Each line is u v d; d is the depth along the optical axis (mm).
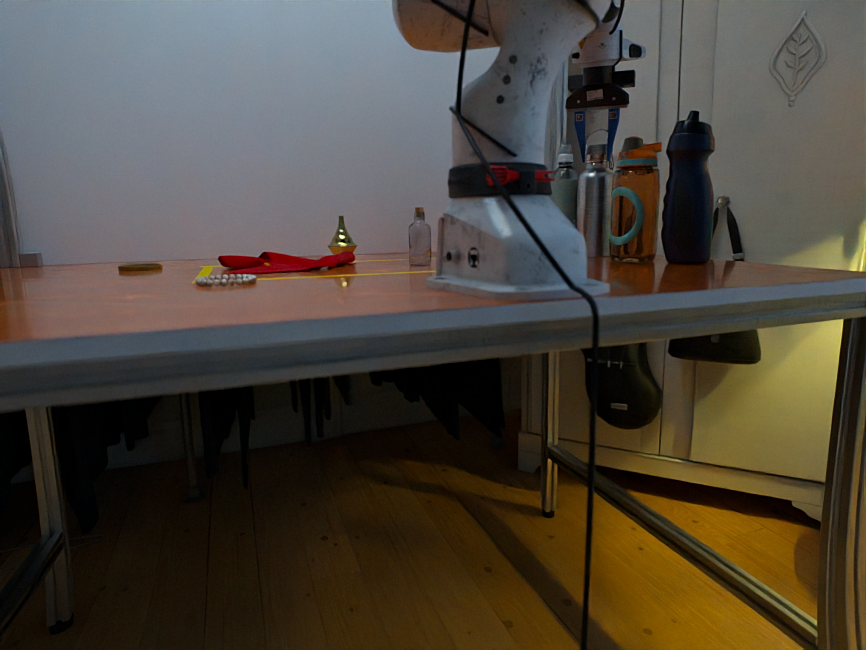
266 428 2056
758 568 1308
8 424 1330
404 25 641
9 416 1347
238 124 1159
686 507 1594
